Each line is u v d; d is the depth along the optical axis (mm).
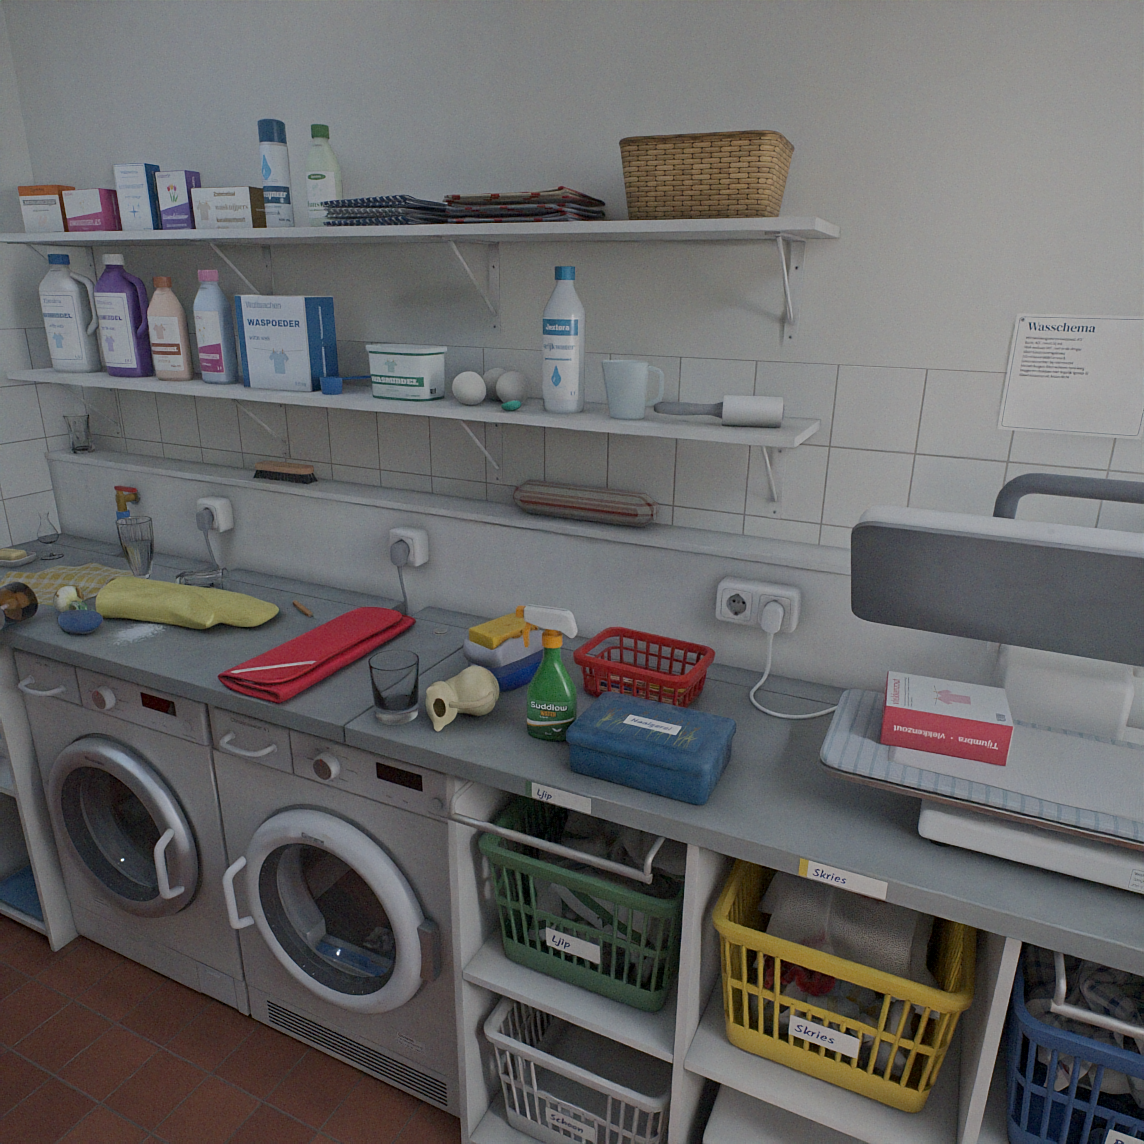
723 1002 1432
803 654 1587
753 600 1556
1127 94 1238
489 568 1842
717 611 1594
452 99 1687
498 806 1524
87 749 1831
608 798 1221
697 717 1308
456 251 1615
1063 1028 1196
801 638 1579
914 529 1067
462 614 1897
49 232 1948
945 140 1351
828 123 1415
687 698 1476
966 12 1292
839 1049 1241
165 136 2024
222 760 1703
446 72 1676
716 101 1479
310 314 1795
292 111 1853
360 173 1825
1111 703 1239
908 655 1502
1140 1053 1112
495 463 1866
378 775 1511
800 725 1433
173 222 1909
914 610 1216
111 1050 1866
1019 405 1410
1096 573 1016
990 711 1135
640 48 1508
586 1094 1710
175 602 1790
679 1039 1316
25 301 2283
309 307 1789
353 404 1711
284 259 1977
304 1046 1883
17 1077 1800
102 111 2086
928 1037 1341
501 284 1756
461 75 1665
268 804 1680
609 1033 1378
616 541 1685
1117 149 1261
